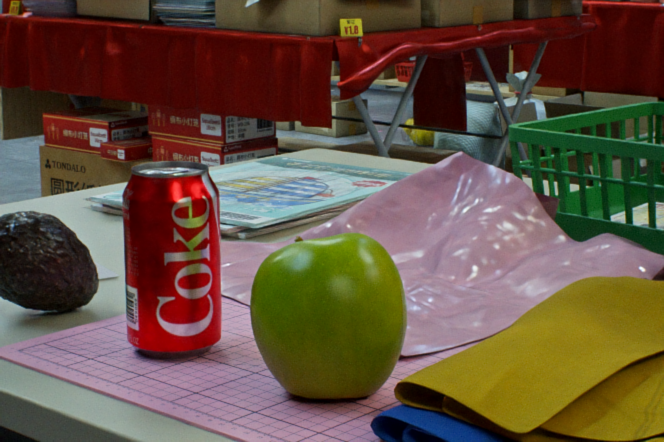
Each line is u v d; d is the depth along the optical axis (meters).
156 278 0.875
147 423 0.787
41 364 0.885
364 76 3.581
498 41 4.002
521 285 1.044
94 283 1.004
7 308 1.022
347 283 0.783
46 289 0.970
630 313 0.848
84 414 0.802
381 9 3.779
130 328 0.896
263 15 3.770
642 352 0.782
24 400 0.830
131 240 0.880
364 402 0.813
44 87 4.420
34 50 4.398
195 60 3.899
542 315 0.826
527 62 5.378
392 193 1.190
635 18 5.033
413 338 0.913
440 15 3.912
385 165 1.609
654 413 0.724
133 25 4.071
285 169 1.488
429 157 4.715
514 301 1.018
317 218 1.309
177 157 4.112
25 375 0.871
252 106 3.794
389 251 1.145
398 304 0.800
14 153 6.363
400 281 0.810
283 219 1.253
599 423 0.721
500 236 1.113
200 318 0.887
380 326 0.788
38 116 4.748
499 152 4.345
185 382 0.850
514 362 0.756
